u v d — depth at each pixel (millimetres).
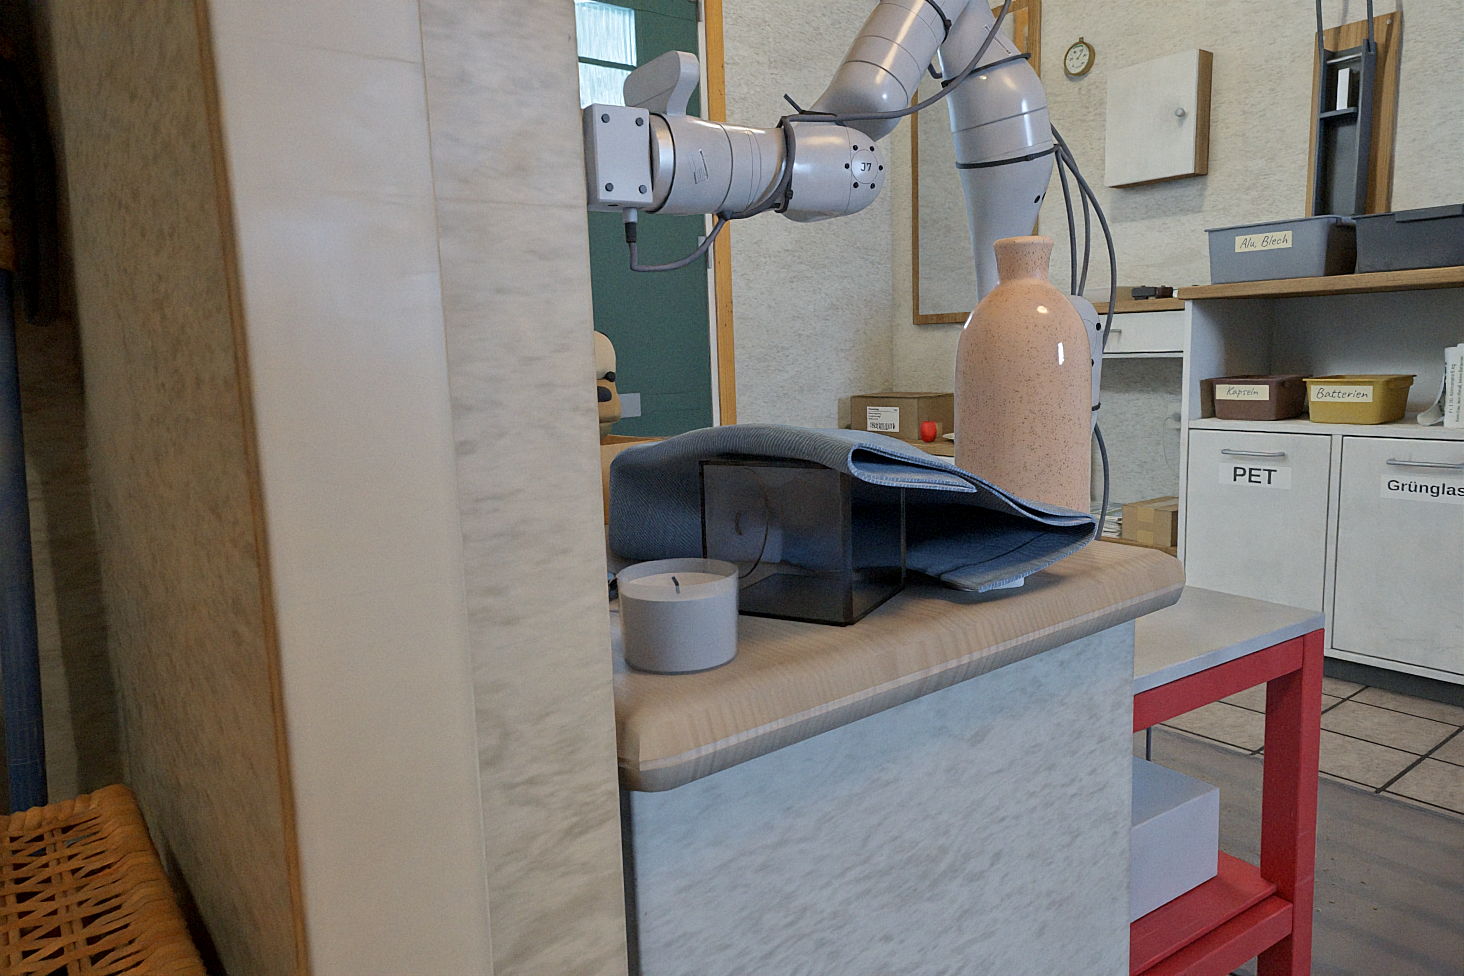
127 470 481
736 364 3264
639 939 384
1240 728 1979
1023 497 567
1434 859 1476
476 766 304
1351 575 2151
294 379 261
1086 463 576
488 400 308
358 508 274
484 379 307
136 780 623
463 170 297
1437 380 2351
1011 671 520
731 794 406
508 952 330
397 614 284
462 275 299
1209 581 2399
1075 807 570
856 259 3561
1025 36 3100
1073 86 3018
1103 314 2875
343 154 264
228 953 397
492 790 321
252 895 340
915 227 3536
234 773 342
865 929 466
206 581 343
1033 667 532
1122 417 3012
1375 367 2448
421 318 281
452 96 293
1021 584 512
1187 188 2779
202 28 248
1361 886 1410
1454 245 1945
